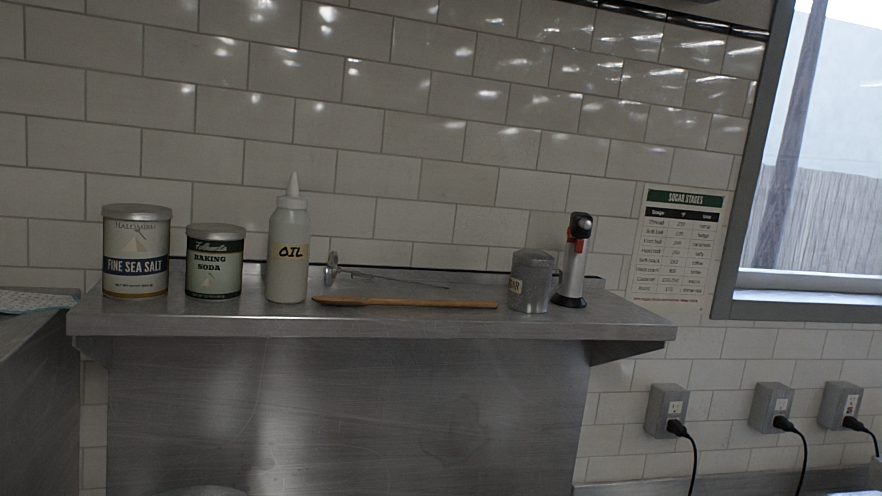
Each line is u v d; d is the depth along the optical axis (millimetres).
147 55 916
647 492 1377
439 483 1185
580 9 1105
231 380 1020
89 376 988
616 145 1187
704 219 1284
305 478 1098
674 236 1271
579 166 1172
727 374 1398
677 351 1341
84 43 889
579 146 1163
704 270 1313
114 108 918
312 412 1075
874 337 1515
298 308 838
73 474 969
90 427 1005
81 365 981
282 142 1001
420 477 1169
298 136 1005
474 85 1076
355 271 983
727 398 1414
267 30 958
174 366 987
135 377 973
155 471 1014
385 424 1123
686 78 1201
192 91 944
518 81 1099
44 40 874
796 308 1409
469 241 1137
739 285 1488
